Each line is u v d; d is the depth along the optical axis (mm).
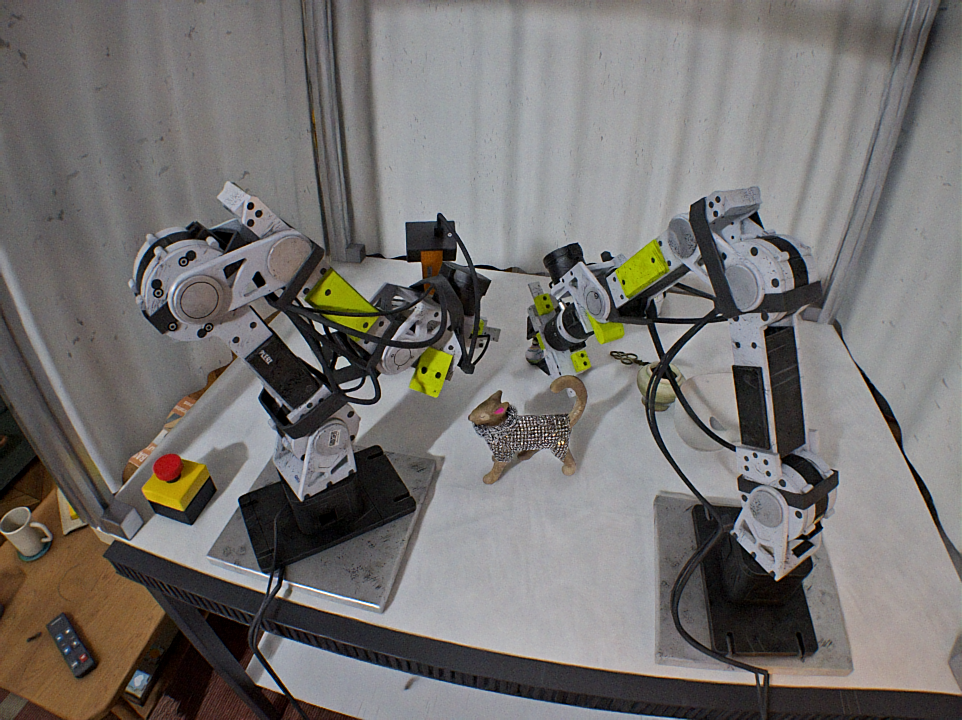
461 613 574
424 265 687
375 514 651
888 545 631
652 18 900
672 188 1077
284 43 956
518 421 689
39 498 1622
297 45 980
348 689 1033
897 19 776
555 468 761
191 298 390
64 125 516
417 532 664
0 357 443
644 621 565
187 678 1192
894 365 876
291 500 584
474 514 691
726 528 545
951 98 698
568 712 1009
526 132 1091
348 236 1281
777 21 842
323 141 1122
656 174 1079
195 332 415
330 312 476
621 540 659
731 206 470
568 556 640
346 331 459
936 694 460
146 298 373
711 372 958
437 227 669
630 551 645
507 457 701
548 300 854
